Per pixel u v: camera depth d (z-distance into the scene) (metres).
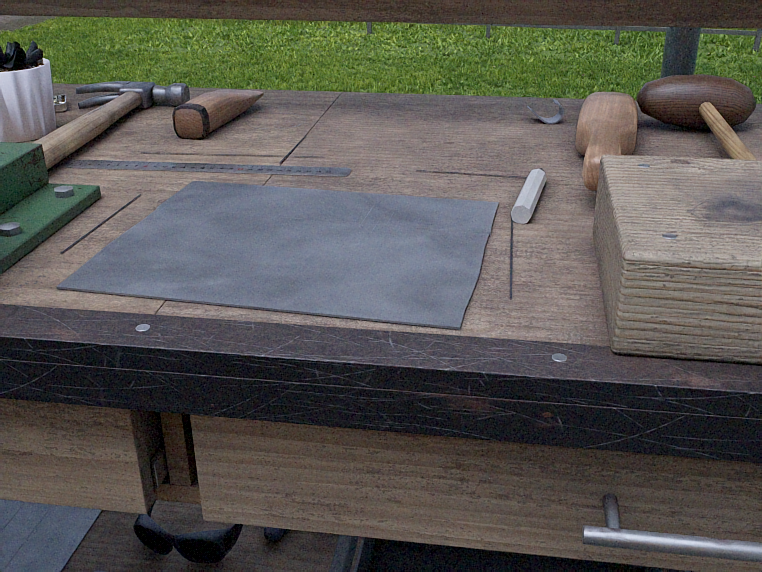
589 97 0.987
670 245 0.516
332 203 0.778
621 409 0.518
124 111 1.037
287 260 0.666
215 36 20.405
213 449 0.619
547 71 16.696
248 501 0.635
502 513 0.604
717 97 0.954
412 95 1.152
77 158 0.913
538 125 1.014
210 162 0.897
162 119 1.052
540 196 0.797
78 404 0.582
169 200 0.789
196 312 0.595
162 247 0.690
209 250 0.684
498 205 0.777
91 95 1.166
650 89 0.970
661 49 18.793
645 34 20.433
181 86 1.094
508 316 0.586
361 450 0.599
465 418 0.538
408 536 0.626
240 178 0.850
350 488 0.615
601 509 0.589
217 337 0.563
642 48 18.691
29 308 0.602
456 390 0.530
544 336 0.560
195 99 0.991
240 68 17.201
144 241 0.701
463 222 0.734
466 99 1.130
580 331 0.566
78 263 0.670
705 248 0.512
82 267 0.657
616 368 0.524
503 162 0.889
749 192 0.598
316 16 1.089
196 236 0.710
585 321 0.578
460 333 0.565
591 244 0.696
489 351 0.544
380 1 1.069
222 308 0.600
